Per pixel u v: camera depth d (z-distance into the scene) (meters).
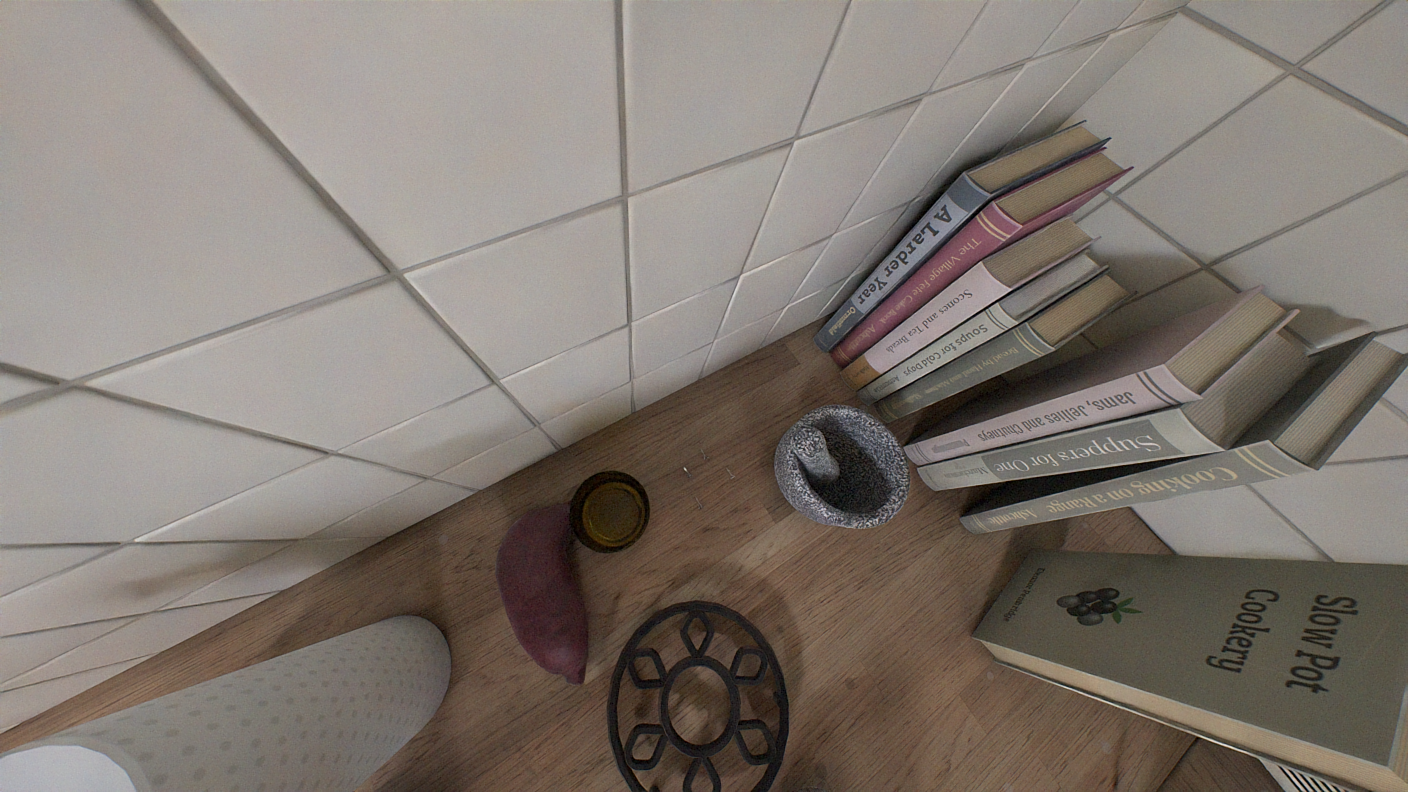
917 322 0.358
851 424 0.381
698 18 0.113
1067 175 0.295
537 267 0.167
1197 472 0.237
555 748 0.324
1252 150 0.279
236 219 0.098
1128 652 0.276
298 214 0.104
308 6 0.075
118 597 0.219
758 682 0.337
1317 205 0.267
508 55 0.098
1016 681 0.370
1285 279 0.291
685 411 0.455
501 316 0.182
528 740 0.325
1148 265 0.349
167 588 0.239
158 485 0.162
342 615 0.350
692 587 0.381
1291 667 0.214
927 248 0.321
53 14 0.062
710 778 0.311
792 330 0.498
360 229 0.117
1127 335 0.383
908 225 0.376
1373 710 0.184
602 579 0.378
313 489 0.228
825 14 0.134
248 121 0.085
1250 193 0.287
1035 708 0.363
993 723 0.355
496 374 0.223
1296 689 0.206
